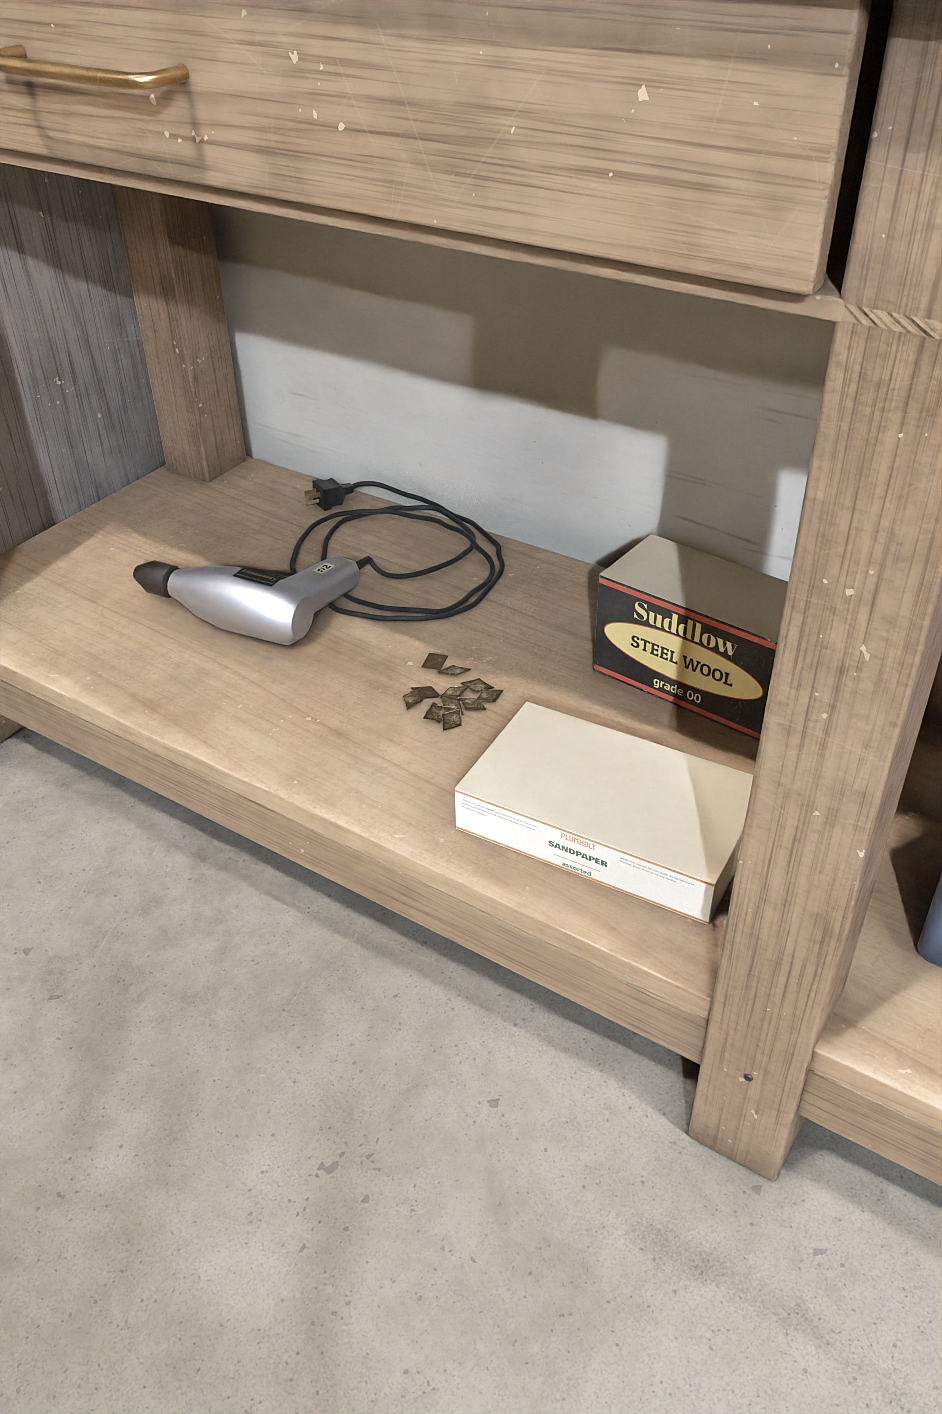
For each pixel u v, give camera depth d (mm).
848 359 572
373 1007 1118
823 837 743
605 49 540
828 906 772
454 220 632
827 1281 909
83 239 1507
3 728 1430
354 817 1073
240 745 1155
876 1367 859
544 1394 848
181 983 1144
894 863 1017
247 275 1514
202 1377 861
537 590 1368
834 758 705
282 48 634
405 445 1519
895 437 580
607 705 1196
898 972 925
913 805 1074
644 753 1060
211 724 1182
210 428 1560
